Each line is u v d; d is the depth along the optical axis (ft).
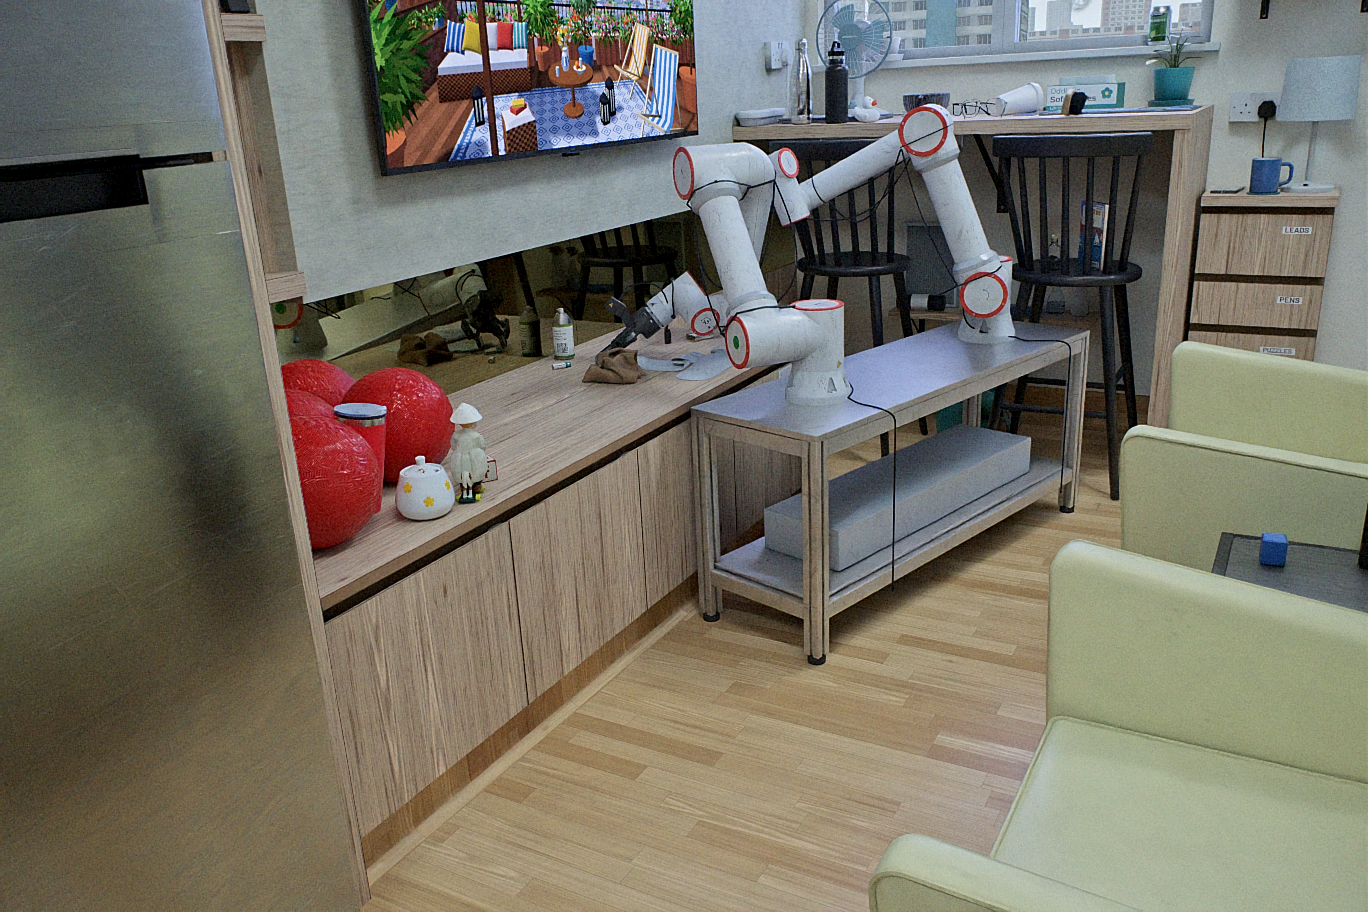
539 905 5.732
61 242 3.663
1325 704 4.095
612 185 10.058
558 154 9.301
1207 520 5.929
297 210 7.009
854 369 8.942
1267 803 3.948
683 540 8.441
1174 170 9.958
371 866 6.031
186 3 3.969
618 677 7.907
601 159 9.857
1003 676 7.658
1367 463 7.195
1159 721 4.401
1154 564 4.460
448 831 6.347
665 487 8.095
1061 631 4.568
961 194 8.905
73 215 3.688
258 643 4.597
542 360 9.687
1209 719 4.306
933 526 8.980
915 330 13.694
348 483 5.583
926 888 2.765
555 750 7.072
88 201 3.867
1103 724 4.524
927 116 8.715
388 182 7.658
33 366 3.630
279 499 4.610
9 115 3.470
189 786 4.372
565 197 9.460
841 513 8.457
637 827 6.296
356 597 5.661
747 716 7.338
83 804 3.977
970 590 8.947
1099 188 12.153
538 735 7.224
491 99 8.161
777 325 7.754
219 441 4.309
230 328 4.295
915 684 7.616
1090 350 12.730
